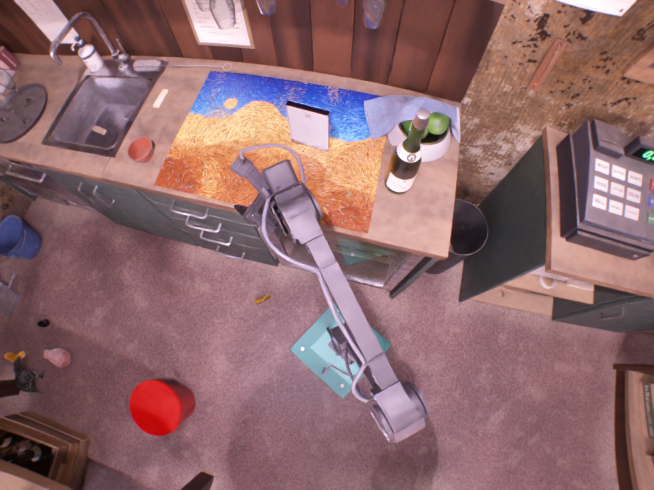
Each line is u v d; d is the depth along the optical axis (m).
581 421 1.540
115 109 1.427
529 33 0.811
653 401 1.389
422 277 1.877
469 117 1.242
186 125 1.146
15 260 1.965
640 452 1.373
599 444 1.489
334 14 0.952
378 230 1.001
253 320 1.823
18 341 1.774
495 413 1.605
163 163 1.098
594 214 0.851
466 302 1.821
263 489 1.513
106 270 1.931
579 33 0.744
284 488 1.515
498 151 1.367
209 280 1.901
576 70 0.855
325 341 1.074
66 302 1.865
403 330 1.784
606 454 1.470
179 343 1.785
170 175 1.081
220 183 1.064
